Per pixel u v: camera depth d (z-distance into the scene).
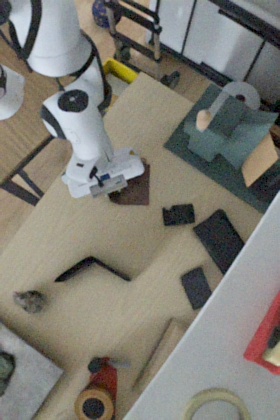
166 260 1.000
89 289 0.984
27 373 0.910
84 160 0.828
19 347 0.921
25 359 0.916
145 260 0.999
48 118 0.790
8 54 1.068
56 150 1.982
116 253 1.001
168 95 1.080
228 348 0.523
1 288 0.980
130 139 1.055
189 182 1.036
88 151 0.806
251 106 1.720
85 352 0.955
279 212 0.558
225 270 0.978
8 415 0.889
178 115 1.069
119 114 1.067
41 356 0.919
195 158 1.040
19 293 0.898
